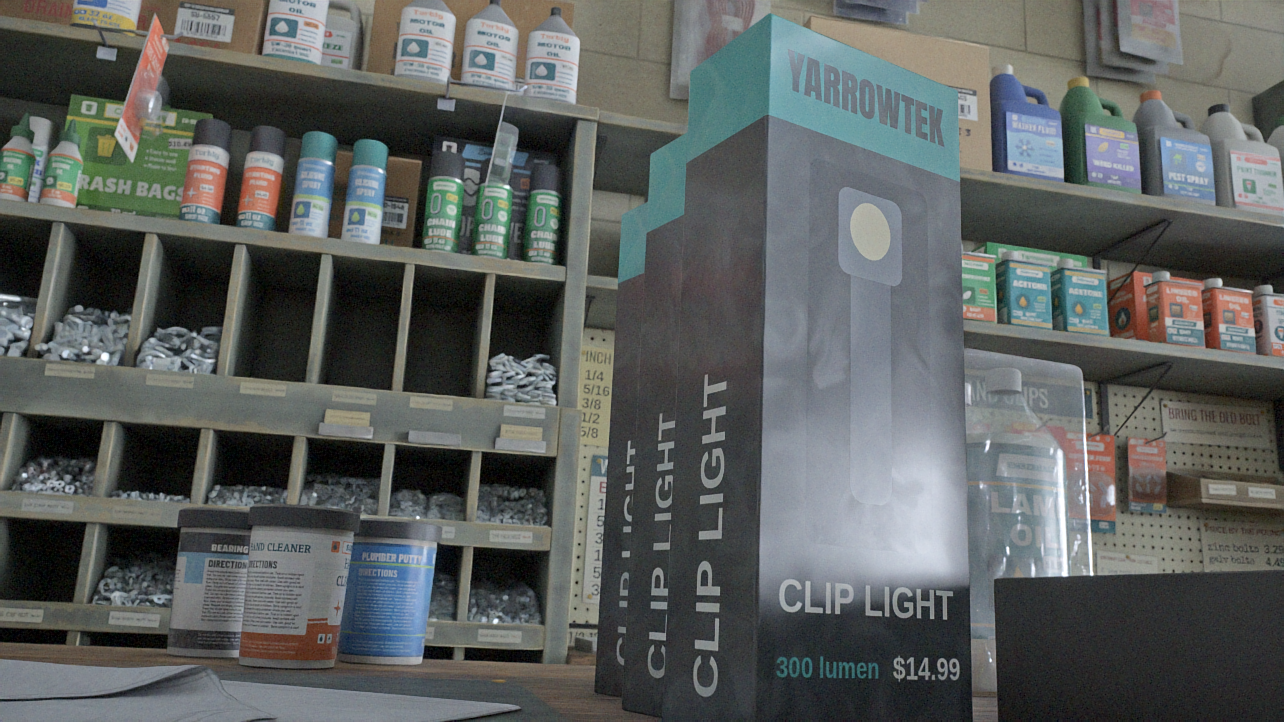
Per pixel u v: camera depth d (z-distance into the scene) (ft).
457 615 5.471
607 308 6.731
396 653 2.462
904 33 7.179
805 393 1.348
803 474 1.323
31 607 5.005
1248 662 1.242
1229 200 7.550
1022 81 8.593
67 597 5.988
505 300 6.622
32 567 5.666
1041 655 1.638
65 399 5.242
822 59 1.475
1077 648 1.554
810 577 1.299
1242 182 7.578
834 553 1.326
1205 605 1.317
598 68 7.725
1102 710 1.486
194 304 6.506
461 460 6.182
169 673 1.337
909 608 1.377
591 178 6.344
